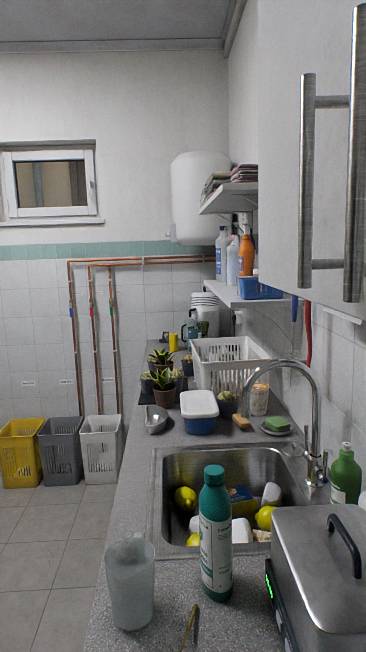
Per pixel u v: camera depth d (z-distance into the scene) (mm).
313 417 1100
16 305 2934
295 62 468
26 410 3073
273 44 555
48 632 1724
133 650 683
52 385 3047
